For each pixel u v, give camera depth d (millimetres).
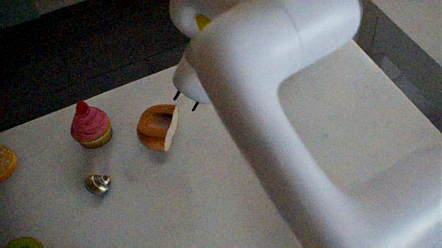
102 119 780
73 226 713
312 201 383
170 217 719
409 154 443
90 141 773
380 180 420
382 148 790
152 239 698
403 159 438
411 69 999
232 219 716
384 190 408
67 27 2113
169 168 772
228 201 735
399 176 417
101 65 1967
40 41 2060
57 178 764
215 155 786
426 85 974
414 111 837
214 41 412
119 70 1948
